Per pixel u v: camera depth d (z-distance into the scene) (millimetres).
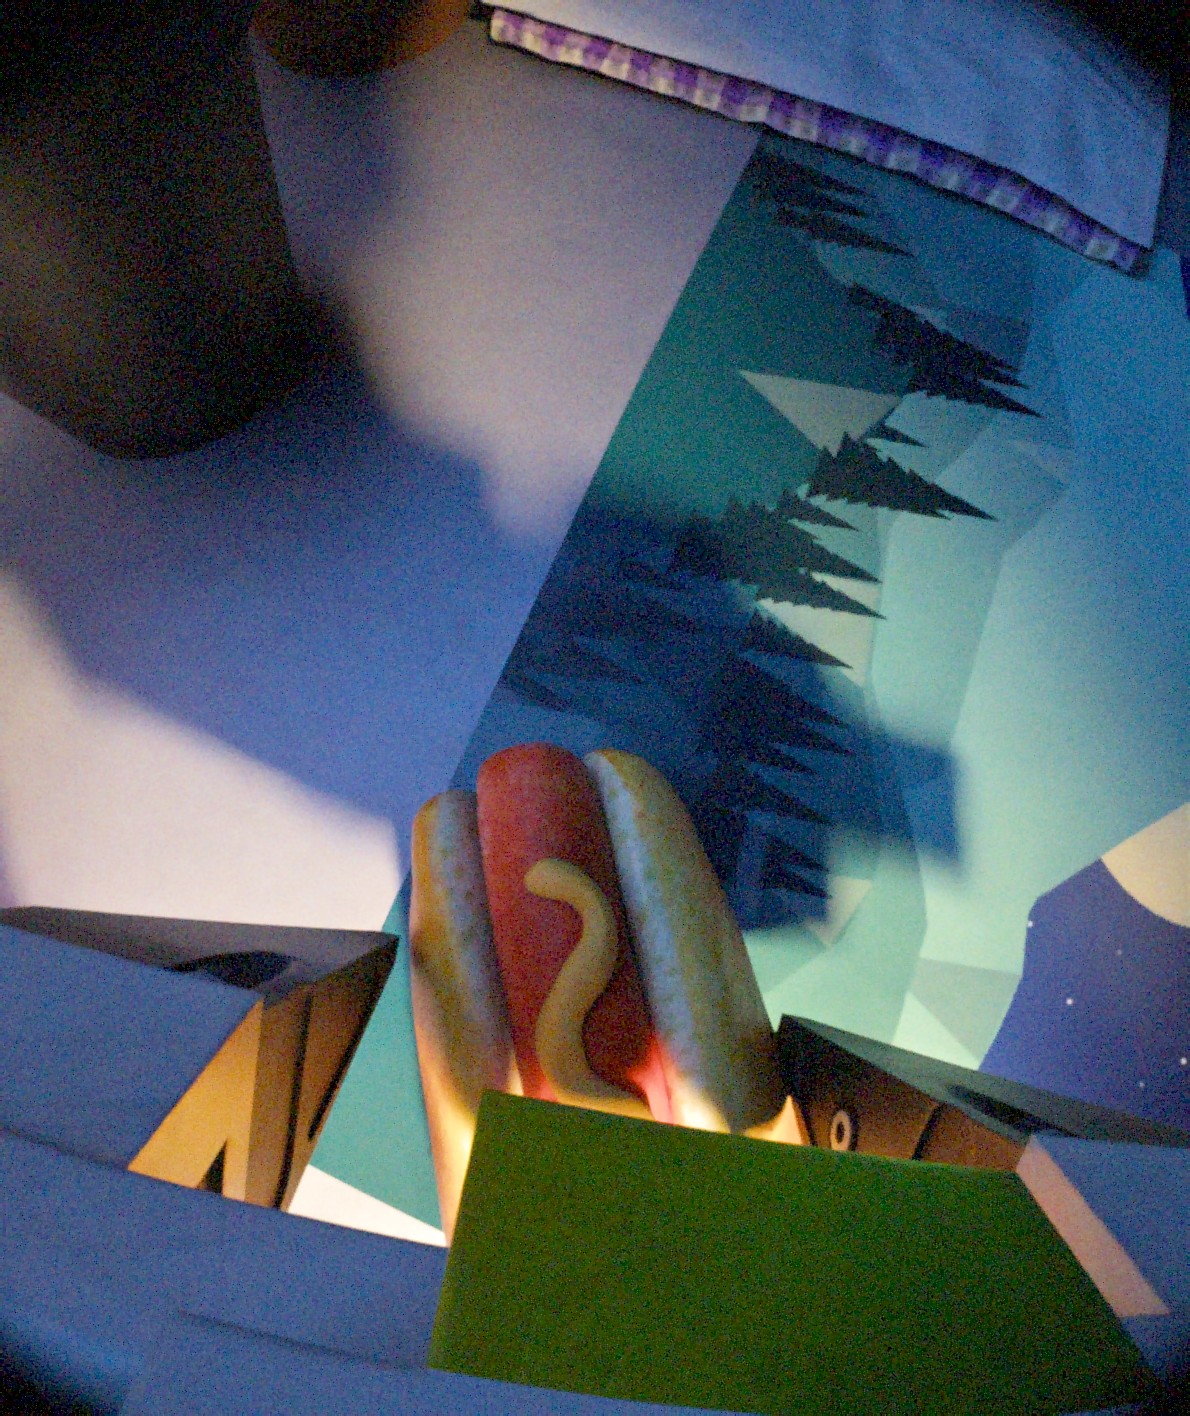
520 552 172
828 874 150
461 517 175
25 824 160
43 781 162
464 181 205
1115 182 188
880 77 191
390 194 205
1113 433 175
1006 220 195
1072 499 170
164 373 155
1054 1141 59
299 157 212
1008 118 186
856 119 195
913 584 166
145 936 73
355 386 186
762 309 188
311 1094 80
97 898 155
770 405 180
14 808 161
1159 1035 138
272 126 217
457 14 222
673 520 172
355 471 180
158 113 105
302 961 81
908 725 157
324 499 178
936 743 156
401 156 210
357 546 174
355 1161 139
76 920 72
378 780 159
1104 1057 138
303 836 157
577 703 161
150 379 154
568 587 169
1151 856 148
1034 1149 59
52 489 183
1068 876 148
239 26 110
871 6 203
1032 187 187
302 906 153
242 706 165
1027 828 151
